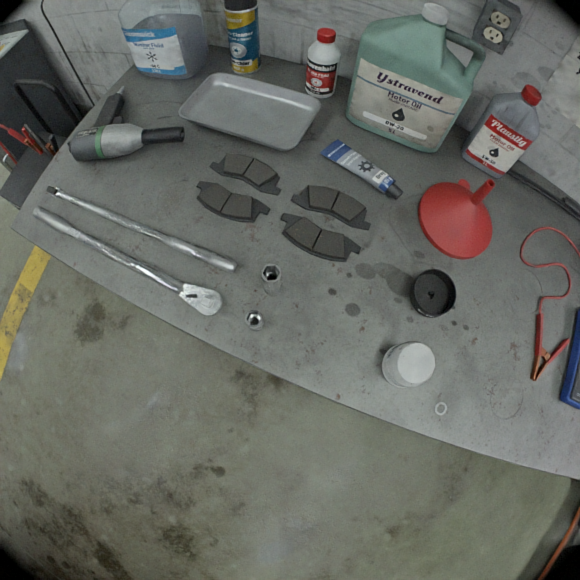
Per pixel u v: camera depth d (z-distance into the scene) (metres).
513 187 0.623
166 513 1.220
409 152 0.632
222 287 0.556
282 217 0.583
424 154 0.633
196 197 0.597
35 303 1.446
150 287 0.554
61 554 1.089
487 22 0.369
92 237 0.555
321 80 0.609
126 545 1.154
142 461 1.281
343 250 0.559
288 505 1.251
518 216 0.605
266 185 0.598
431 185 0.614
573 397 0.471
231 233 0.580
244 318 0.544
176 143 0.629
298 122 0.628
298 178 0.609
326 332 0.541
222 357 1.410
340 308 0.551
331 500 1.258
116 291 0.551
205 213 0.589
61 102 0.738
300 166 0.616
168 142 0.595
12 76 0.789
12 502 1.144
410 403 0.513
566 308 0.556
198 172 0.611
